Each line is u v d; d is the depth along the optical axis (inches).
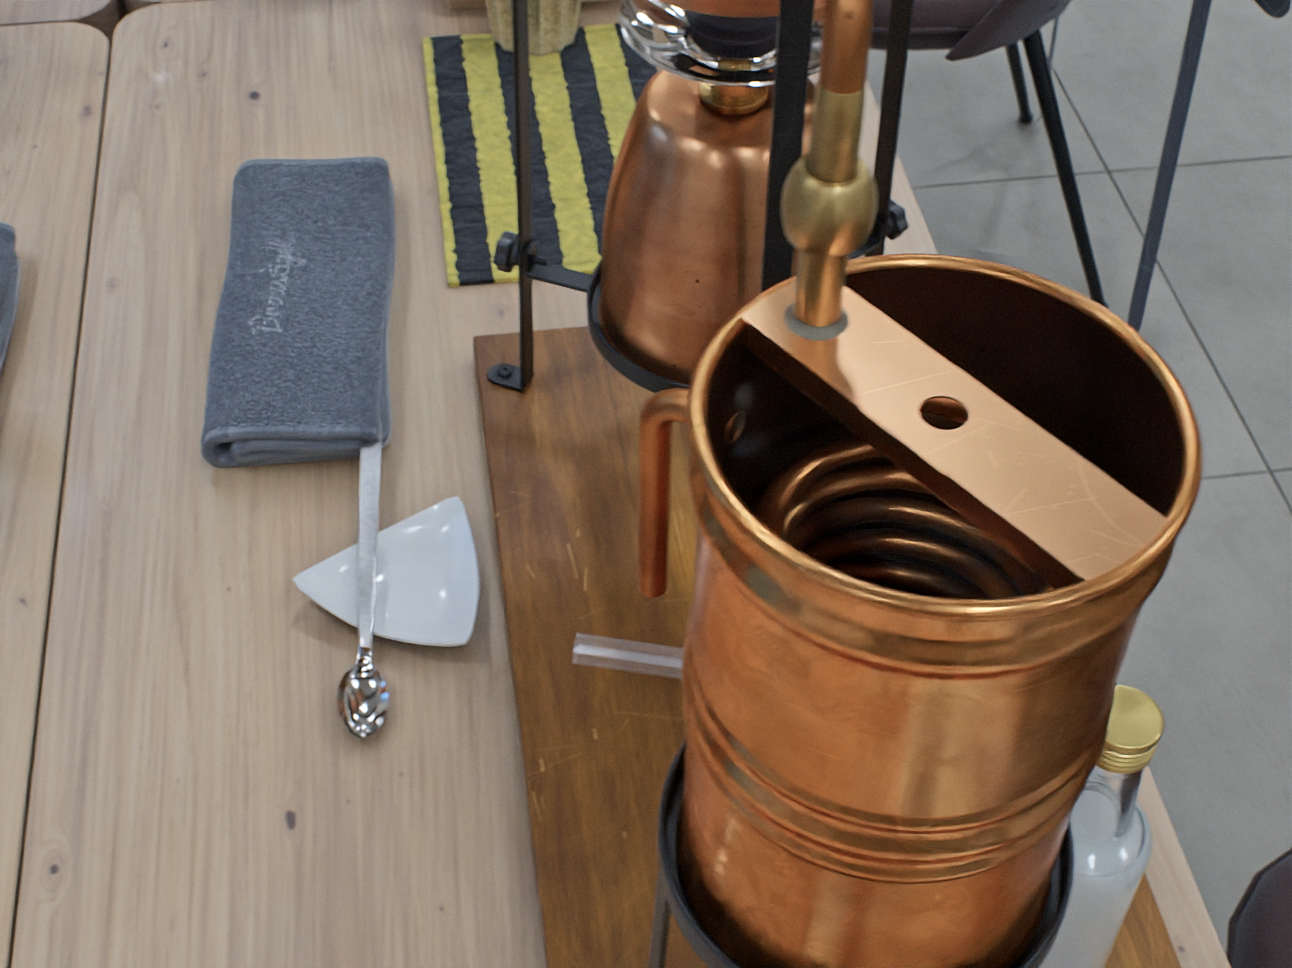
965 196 96.80
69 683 36.75
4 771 35.23
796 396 20.71
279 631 37.77
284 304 43.19
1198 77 105.07
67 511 40.09
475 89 51.54
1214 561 78.67
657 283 34.79
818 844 19.78
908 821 19.01
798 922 21.19
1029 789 19.13
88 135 50.03
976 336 20.30
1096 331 19.22
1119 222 95.38
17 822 34.42
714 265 34.05
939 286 19.90
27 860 33.84
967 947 21.48
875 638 16.87
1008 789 18.89
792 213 17.58
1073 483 17.31
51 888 33.43
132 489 40.58
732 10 29.22
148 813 34.60
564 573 37.96
